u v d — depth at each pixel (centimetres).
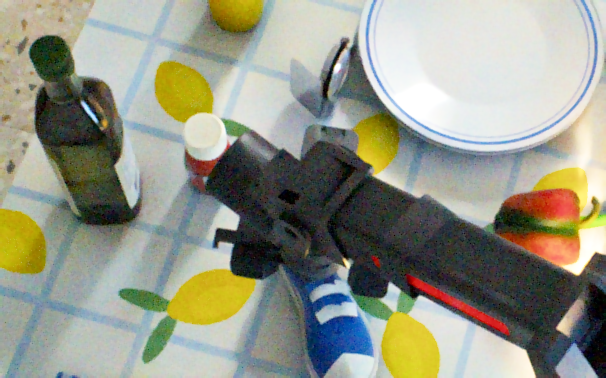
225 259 124.9
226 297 123.4
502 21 137.2
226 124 130.6
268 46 134.6
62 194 125.7
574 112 132.1
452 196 130.1
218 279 124.1
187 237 125.4
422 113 130.6
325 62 127.7
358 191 92.2
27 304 121.1
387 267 90.1
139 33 133.6
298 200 92.2
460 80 133.9
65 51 100.9
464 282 85.8
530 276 85.0
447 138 129.4
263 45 134.6
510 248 86.6
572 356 82.0
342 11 137.2
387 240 88.6
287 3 136.9
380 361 122.6
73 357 119.6
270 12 136.2
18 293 121.4
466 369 123.2
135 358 120.2
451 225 88.8
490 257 86.5
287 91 132.8
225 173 99.6
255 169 99.6
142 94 130.9
